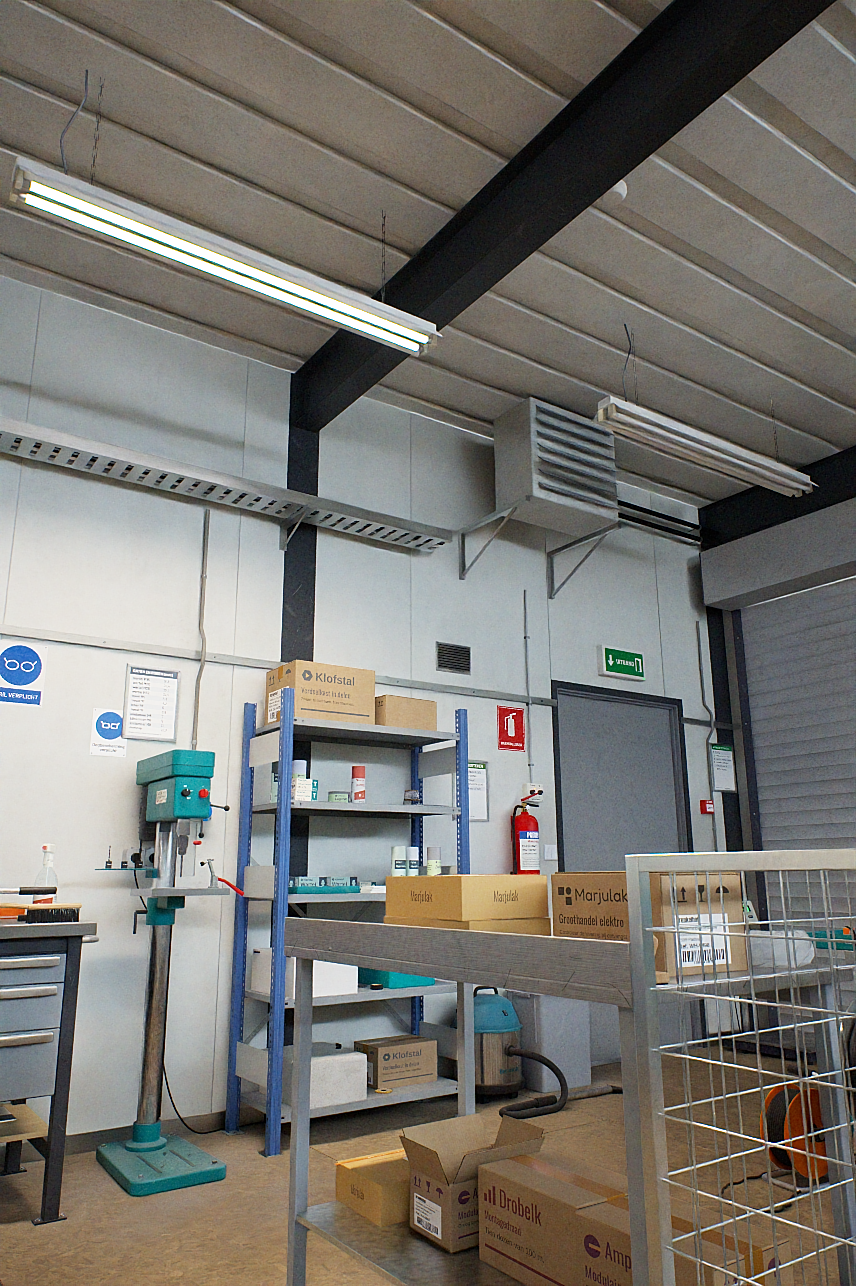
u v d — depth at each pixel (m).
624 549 6.035
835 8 2.825
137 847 3.831
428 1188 2.011
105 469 3.959
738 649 6.259
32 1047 2.835
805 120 3.207
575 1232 1.656
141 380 4.286
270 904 4.115
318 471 4.754
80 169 3.446
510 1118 2.225
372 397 5.043
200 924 3.915
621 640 5.832
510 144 3.342
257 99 3.141
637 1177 1.354
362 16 2.807
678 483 6.255
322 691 4.036
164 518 4.208
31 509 3.870
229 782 4.123
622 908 1.668
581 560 5.342
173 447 4.309
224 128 3.223
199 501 4.328
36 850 3.605
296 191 3.564
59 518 3.930
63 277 4.042
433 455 5.239
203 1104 3.768
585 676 5.577
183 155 3.361
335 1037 4.161
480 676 5.098
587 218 3.678
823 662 5.745
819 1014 1.687
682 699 6.057
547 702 5.320
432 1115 3.985
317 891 3.773
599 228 3.735
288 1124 3.856
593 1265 1.612
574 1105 4.141
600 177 3.046
